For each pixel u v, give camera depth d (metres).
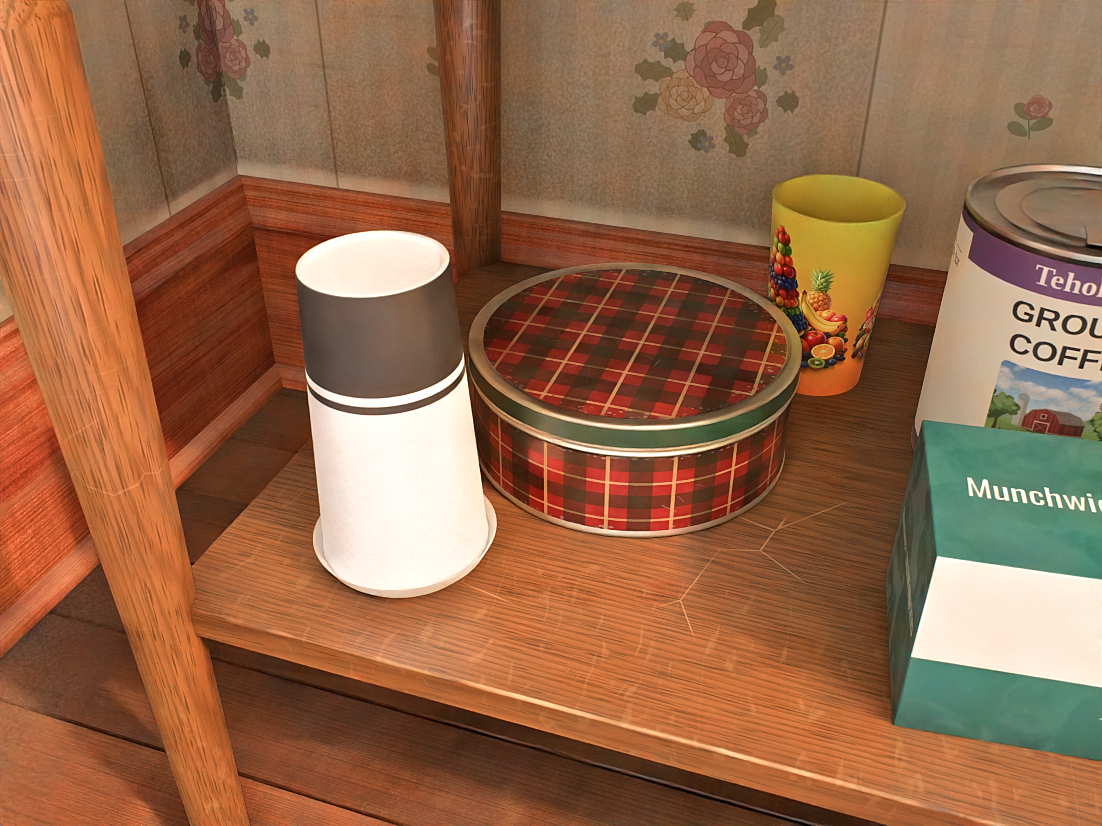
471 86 0.780
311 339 0.472
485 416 0.602
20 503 0.790
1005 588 0.421
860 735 0.471
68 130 0.394
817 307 0.663
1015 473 0.465
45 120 0.385
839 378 0.695
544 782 0.688
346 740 0.716
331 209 0.979
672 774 0.693
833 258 0.641
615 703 0.486
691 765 0.475
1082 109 0.743
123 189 0.862
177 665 0.546
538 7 0.830
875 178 0.815
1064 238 0.536
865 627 0.526
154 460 0.483
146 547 0.500
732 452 0.566
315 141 0.961
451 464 0.508
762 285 0.874
